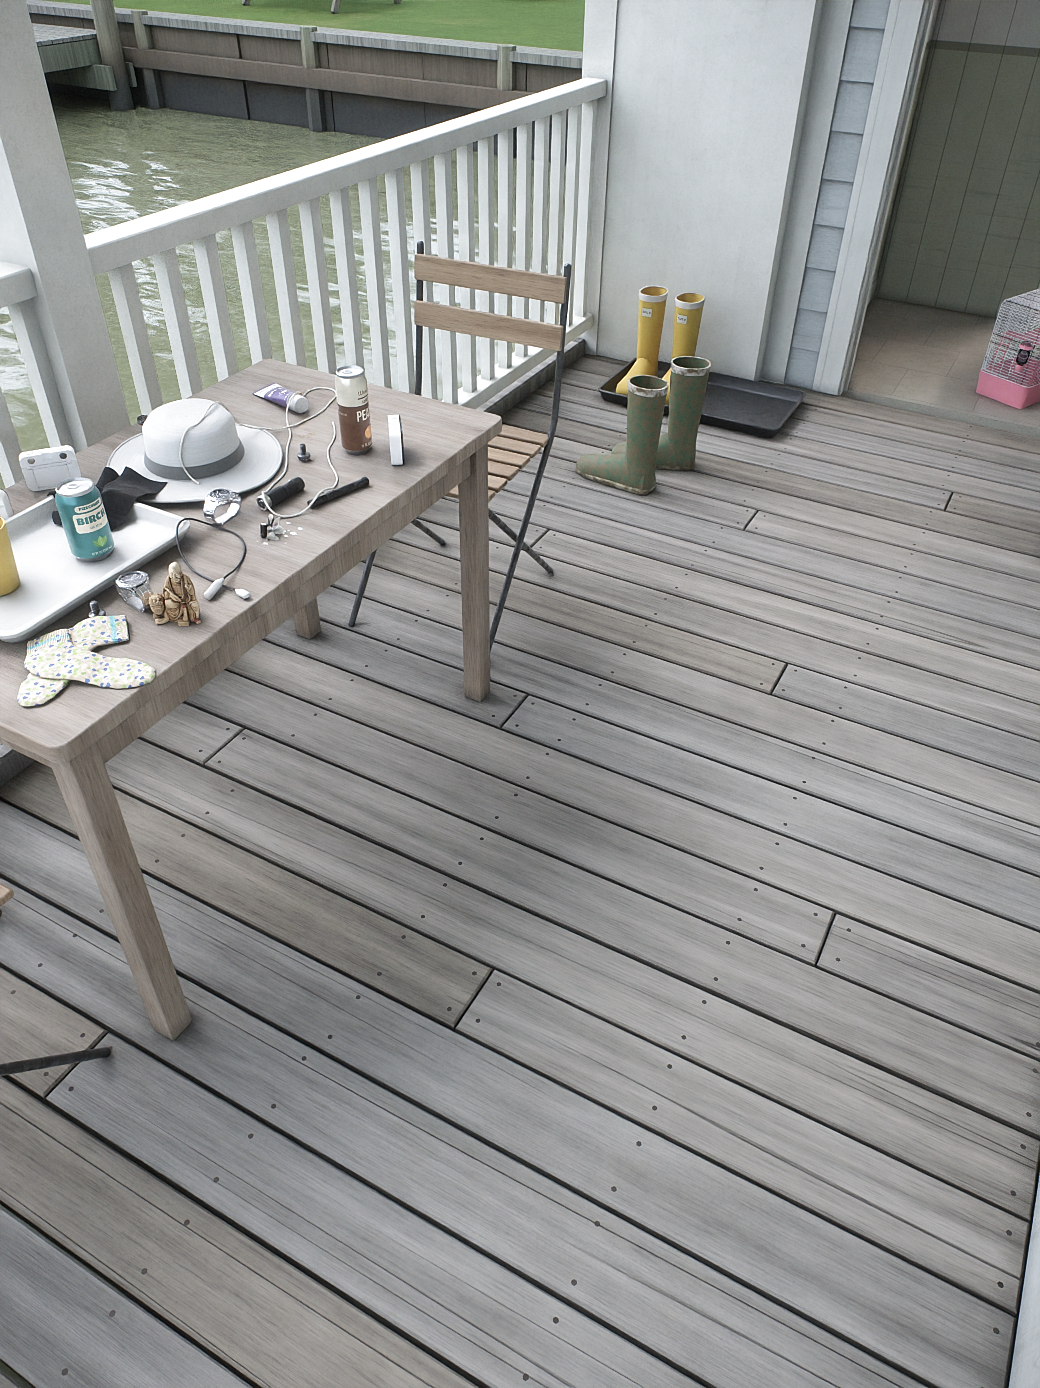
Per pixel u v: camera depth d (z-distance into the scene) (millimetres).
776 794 2245
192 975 1860
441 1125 1645
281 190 2368
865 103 3376
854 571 2961
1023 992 1858
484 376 3580
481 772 2284
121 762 2292
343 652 2621
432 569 2934
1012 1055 1758
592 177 3787
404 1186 1569
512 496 3280
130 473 1784
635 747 2358
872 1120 1664
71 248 1908
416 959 1893
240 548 1649
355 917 1966
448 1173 1585
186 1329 1413
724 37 3362
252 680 2541
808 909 1998
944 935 1954
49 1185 1562
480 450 2064
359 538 1725
